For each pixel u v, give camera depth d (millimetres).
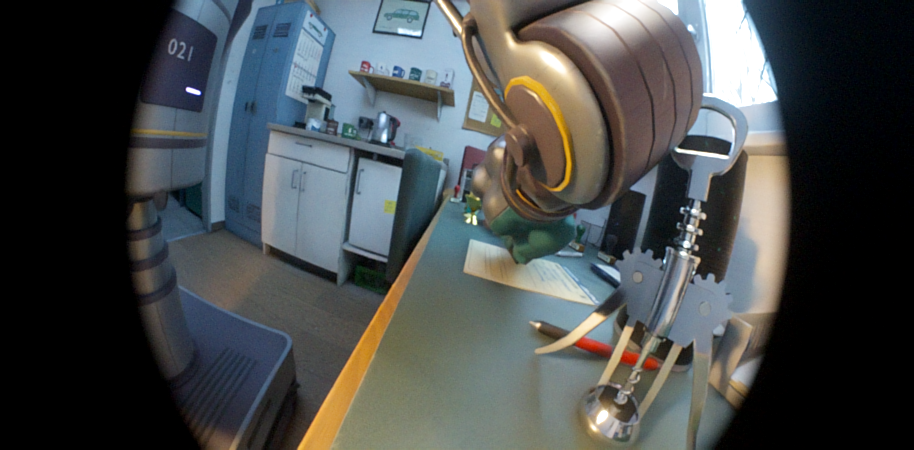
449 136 1667
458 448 70
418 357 117
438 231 403
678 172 142
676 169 144
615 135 52
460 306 183
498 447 73
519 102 76
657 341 73
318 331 869
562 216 149
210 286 735
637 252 92
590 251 594
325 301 1086
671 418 75
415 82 1337
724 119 322
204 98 235
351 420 69
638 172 58
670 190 149
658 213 162
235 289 831
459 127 1658
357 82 1623
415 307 165
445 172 1547
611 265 476
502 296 219
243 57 1132
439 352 126
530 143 78
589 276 352
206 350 304
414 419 79
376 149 1117
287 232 1204
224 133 1157
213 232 1157
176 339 206
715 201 109
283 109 1244
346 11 1542
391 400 86
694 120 57
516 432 81
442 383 103
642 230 549
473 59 92
